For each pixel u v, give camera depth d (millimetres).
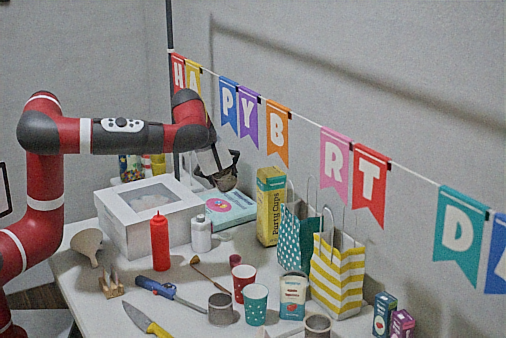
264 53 2055
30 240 1753
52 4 2787
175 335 1615
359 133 1684
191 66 1970
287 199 2097
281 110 1528
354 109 1684
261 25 2040
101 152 1565
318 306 1730
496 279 1023
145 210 1990
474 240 1048
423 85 1439
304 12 1809
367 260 1757
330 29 1713
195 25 2500
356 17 1606
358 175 1302
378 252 1705
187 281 1847
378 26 1538
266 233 2000
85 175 3127
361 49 1612
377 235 1695
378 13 1529
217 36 2342
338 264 1613
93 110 3041
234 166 1919
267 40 2023
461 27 1310
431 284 1539
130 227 1912
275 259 1960
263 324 1656
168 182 2191
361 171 1290
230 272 1892
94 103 3033
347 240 1693
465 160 1367
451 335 1508
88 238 1935
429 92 1426
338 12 1668
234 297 1771
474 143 1336
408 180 1544
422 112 1457
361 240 1765
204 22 2421
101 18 2919
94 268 1915
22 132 1508
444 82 1380
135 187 2153
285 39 1926
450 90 1369
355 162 1302
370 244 1731
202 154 1838
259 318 1638
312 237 1809
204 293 1789
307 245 1811
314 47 1796
